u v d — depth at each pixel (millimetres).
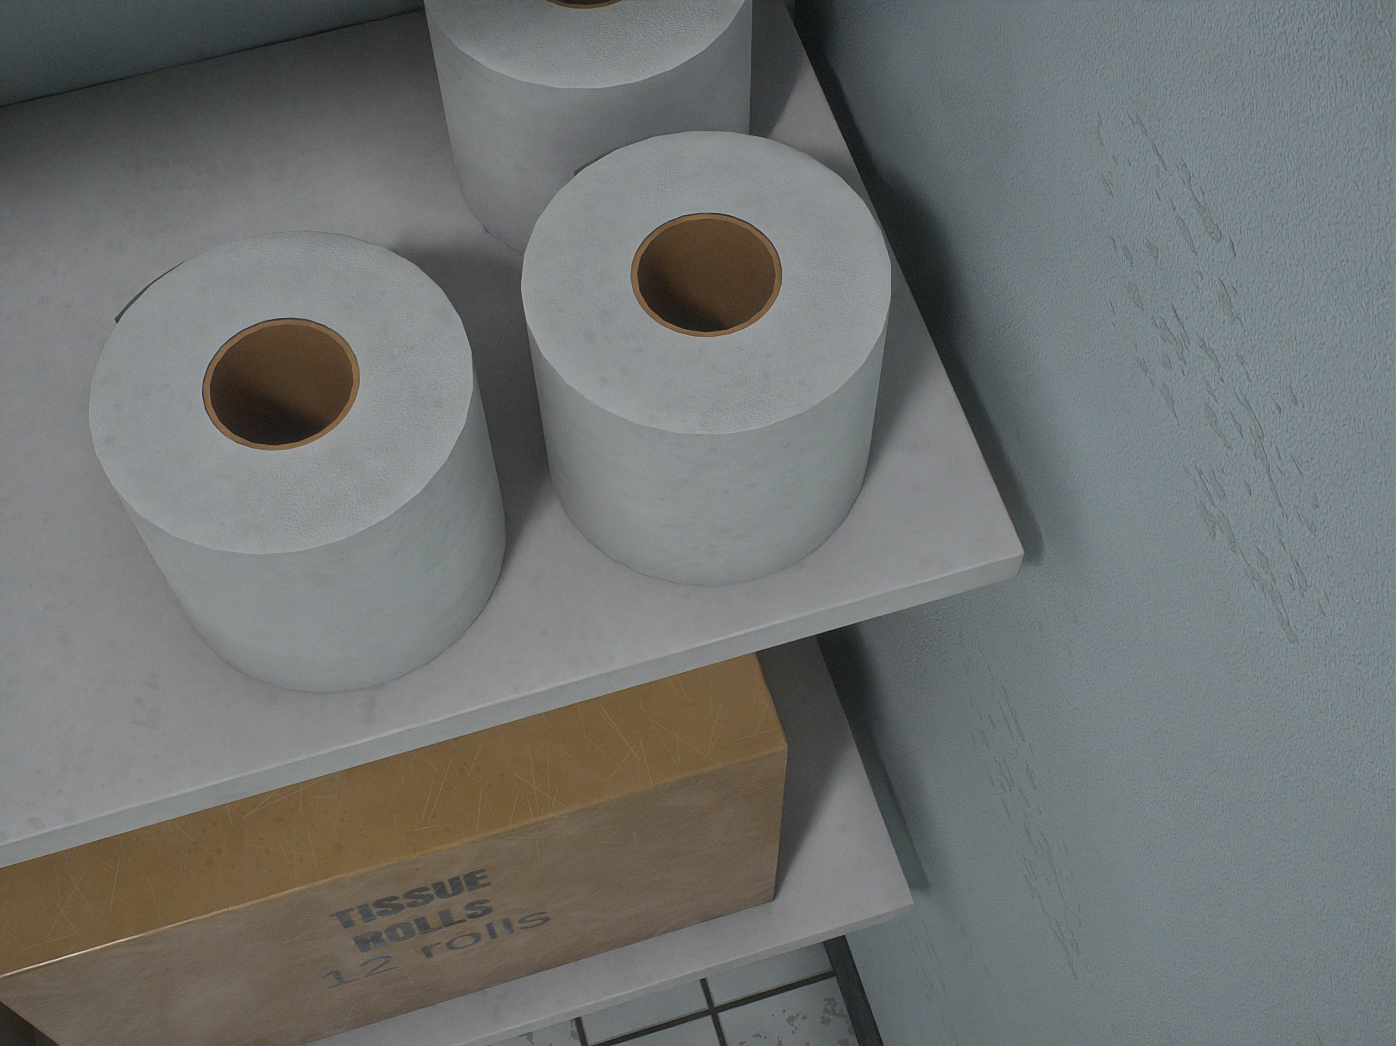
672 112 626
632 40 613
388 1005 942
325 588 549
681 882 914
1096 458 605
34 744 607
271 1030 919
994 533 640
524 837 795
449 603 599
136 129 725
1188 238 494
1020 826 820
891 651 977
